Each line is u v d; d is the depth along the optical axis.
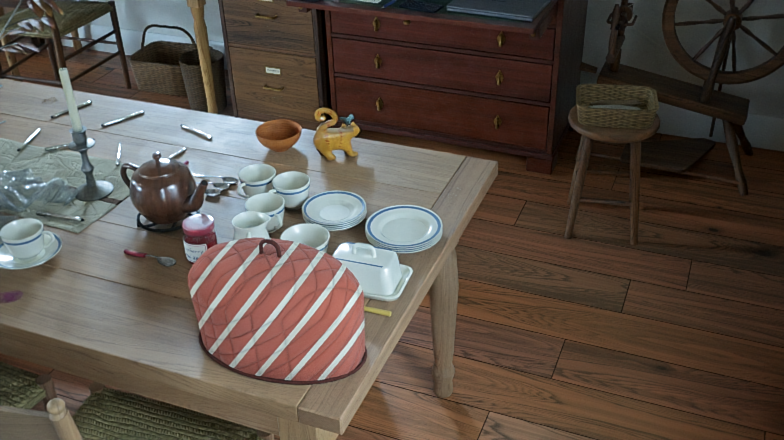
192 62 4.239
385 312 1.705
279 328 1.486
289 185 2.074
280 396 1.531
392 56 3.653
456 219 1.993
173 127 2.420
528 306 2.928
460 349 2.756
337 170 2.196
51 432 1.277
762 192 3.496
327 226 1.944
